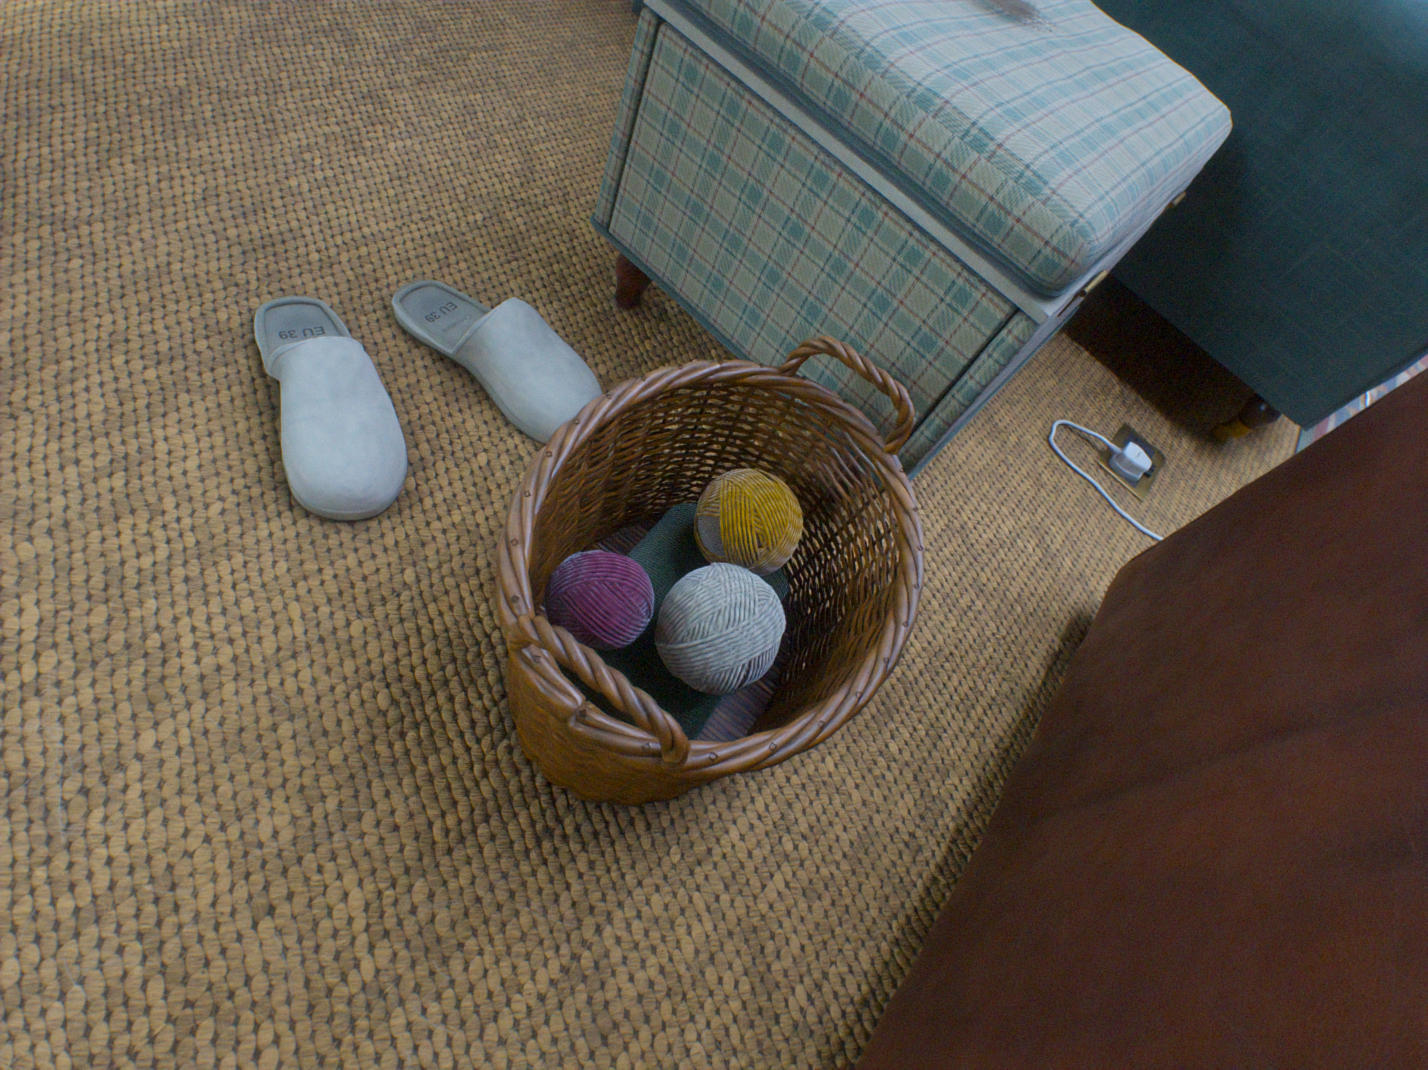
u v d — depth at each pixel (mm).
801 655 653
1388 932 243
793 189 620
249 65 891
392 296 770
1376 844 279
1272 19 847
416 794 526
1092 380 1186
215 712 509
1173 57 944
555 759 498
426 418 702
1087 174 529
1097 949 362
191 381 638
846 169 586
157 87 817
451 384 734
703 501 584
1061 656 824
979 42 597
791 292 678
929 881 625
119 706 491
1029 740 744
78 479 560
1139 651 599
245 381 656
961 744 713
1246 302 1034
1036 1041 345
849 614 596
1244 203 976
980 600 827
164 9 894
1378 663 353
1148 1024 301
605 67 1189
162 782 476
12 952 406
